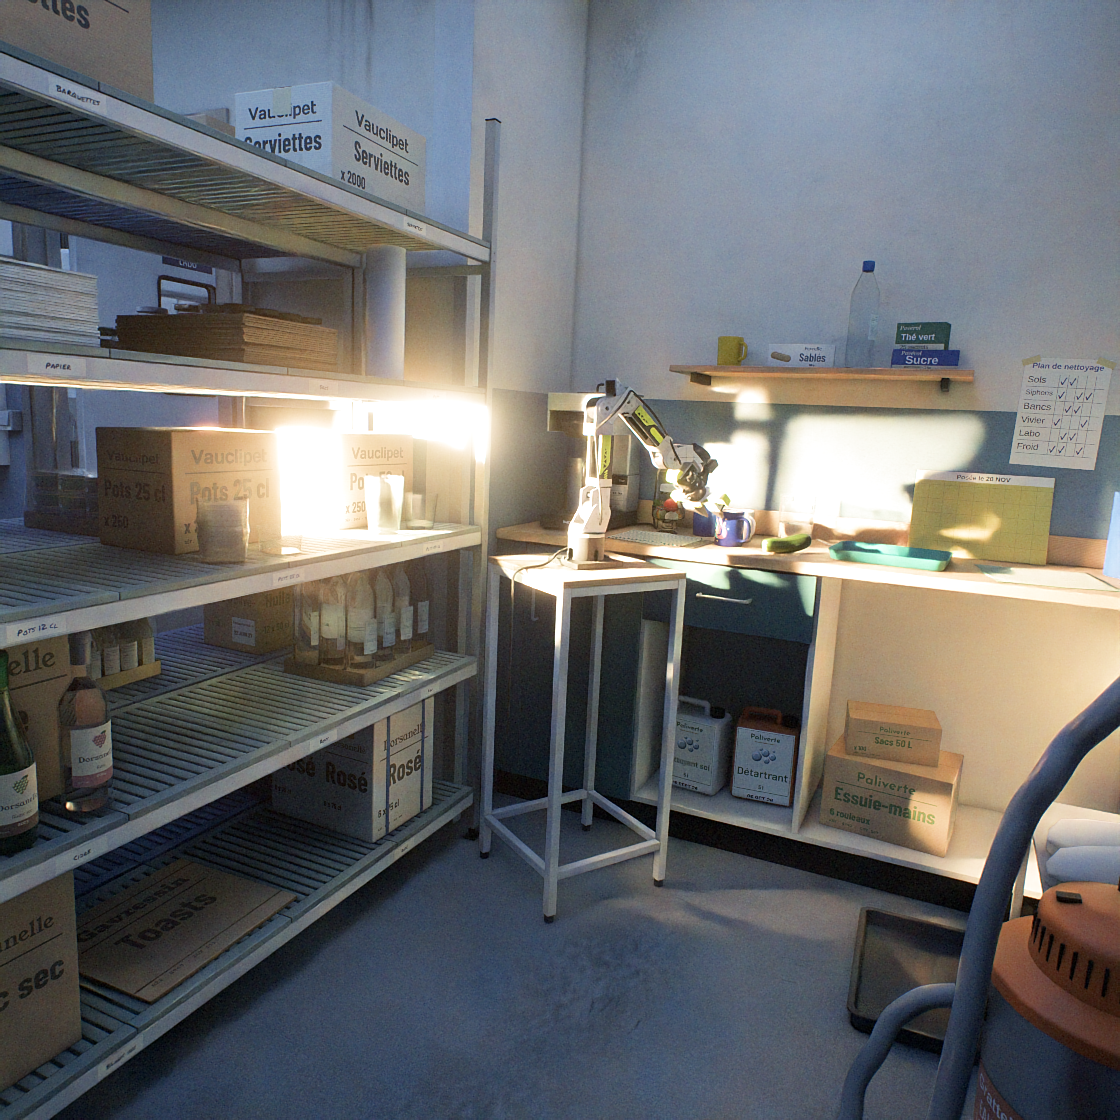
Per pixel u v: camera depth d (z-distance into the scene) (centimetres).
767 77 255.0
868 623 262.0
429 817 223.8
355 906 209.6
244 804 226.1
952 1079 97.9
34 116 132.9
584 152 282.0
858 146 247.0
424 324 235.5
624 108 274.4
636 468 278.2
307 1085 153.6
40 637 120.7
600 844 246.1
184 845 203.8
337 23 234.7
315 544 187.3
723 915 213.3
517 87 240.6
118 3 126.9
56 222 203.2
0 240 305.7
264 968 184.9
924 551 235.1
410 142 199.6
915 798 225.5
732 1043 169.1
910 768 229.0
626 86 273.2
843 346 255.8
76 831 131.2
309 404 251.3
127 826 137.6
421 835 220.1
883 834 231.0
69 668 141.8
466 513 240.6
